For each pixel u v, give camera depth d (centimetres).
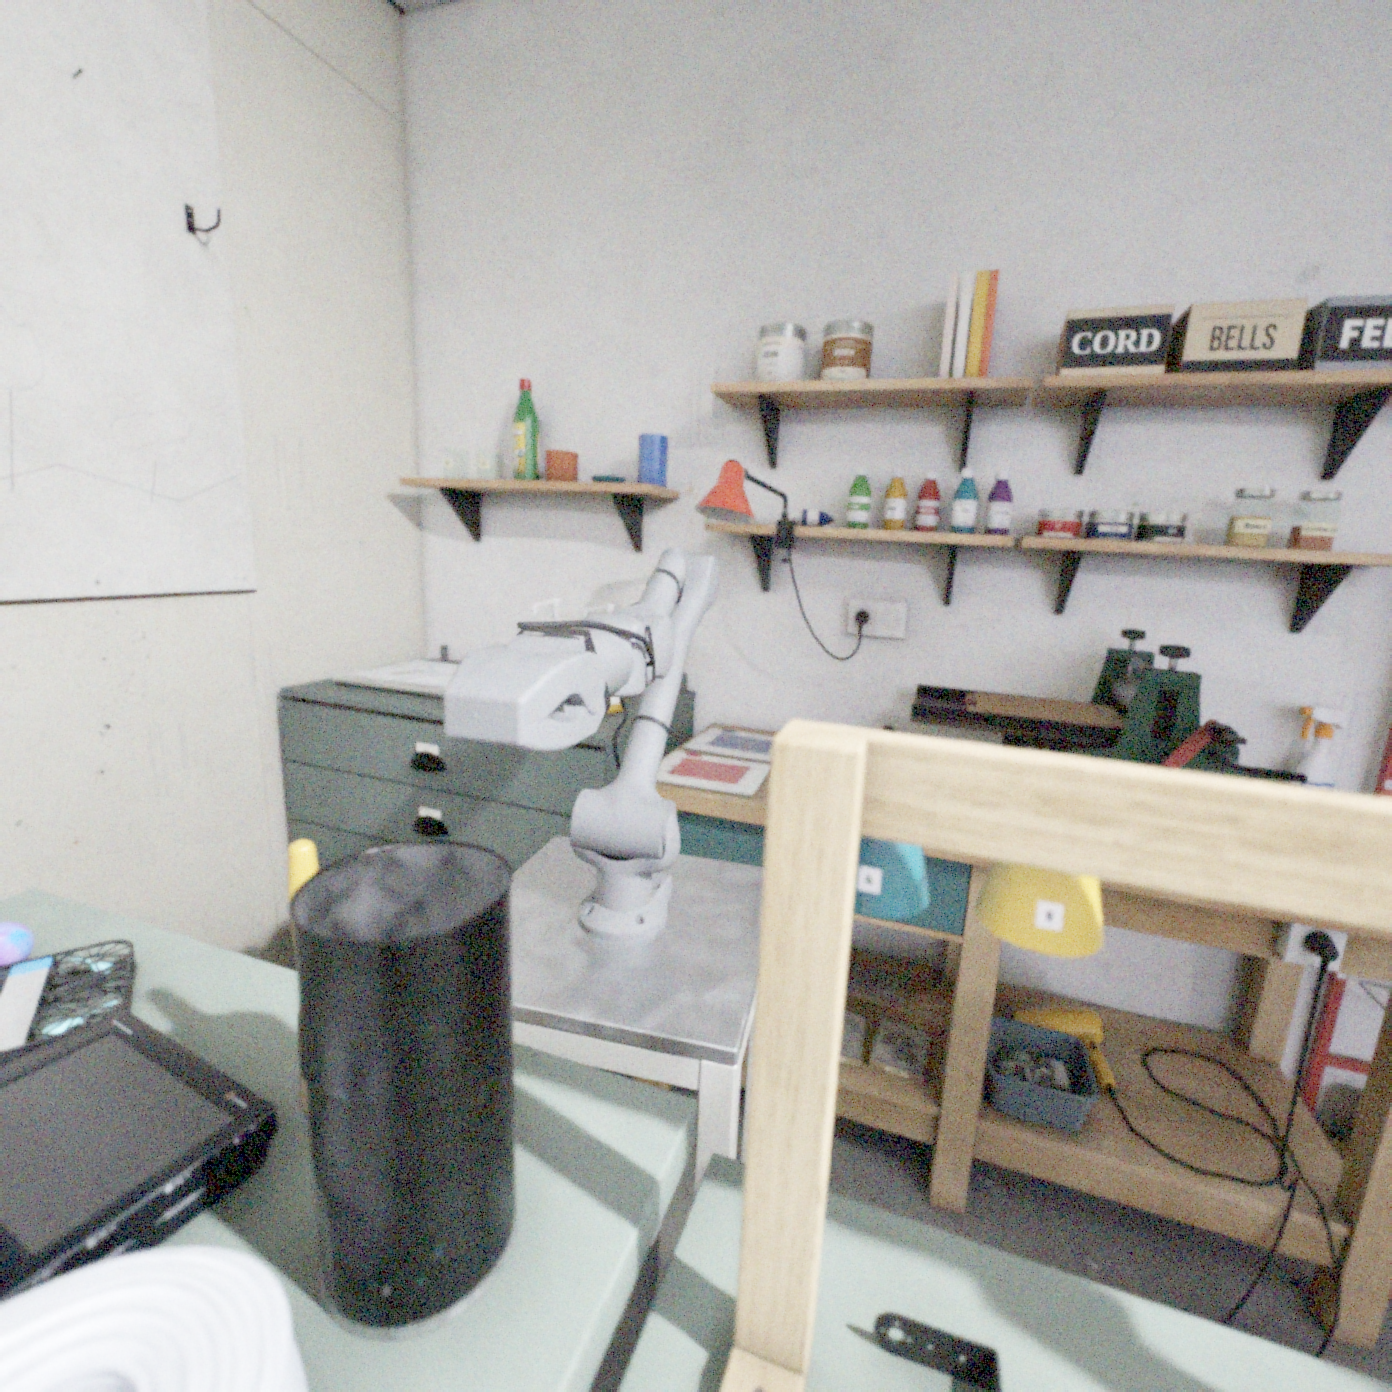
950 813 30.4
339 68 176.1
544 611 210.7
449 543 217.5
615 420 192.6
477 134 191.0
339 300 183.3
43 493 127.6
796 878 30.7
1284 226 139.4
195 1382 26.3
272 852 181.6
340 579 192.9
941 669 176.0
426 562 221.6
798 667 188.0
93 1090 42.6
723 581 190.6
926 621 175.1
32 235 122.3
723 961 71.8
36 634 129.4
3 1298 31.1
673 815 75.8
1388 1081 113.7
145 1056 45.4
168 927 158.1
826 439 175.2
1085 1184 133.0
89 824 140.9
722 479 139.8
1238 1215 124.8
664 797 142.9
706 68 169.1
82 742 138.2
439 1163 32.3
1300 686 152.0
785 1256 34.5
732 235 174.0
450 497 198.1
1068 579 153.2
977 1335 39.3
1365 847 25.6
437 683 179.0
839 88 160.6
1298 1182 127.1
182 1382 26.5
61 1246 33.4
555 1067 50.9
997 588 168.4
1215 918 117.5
